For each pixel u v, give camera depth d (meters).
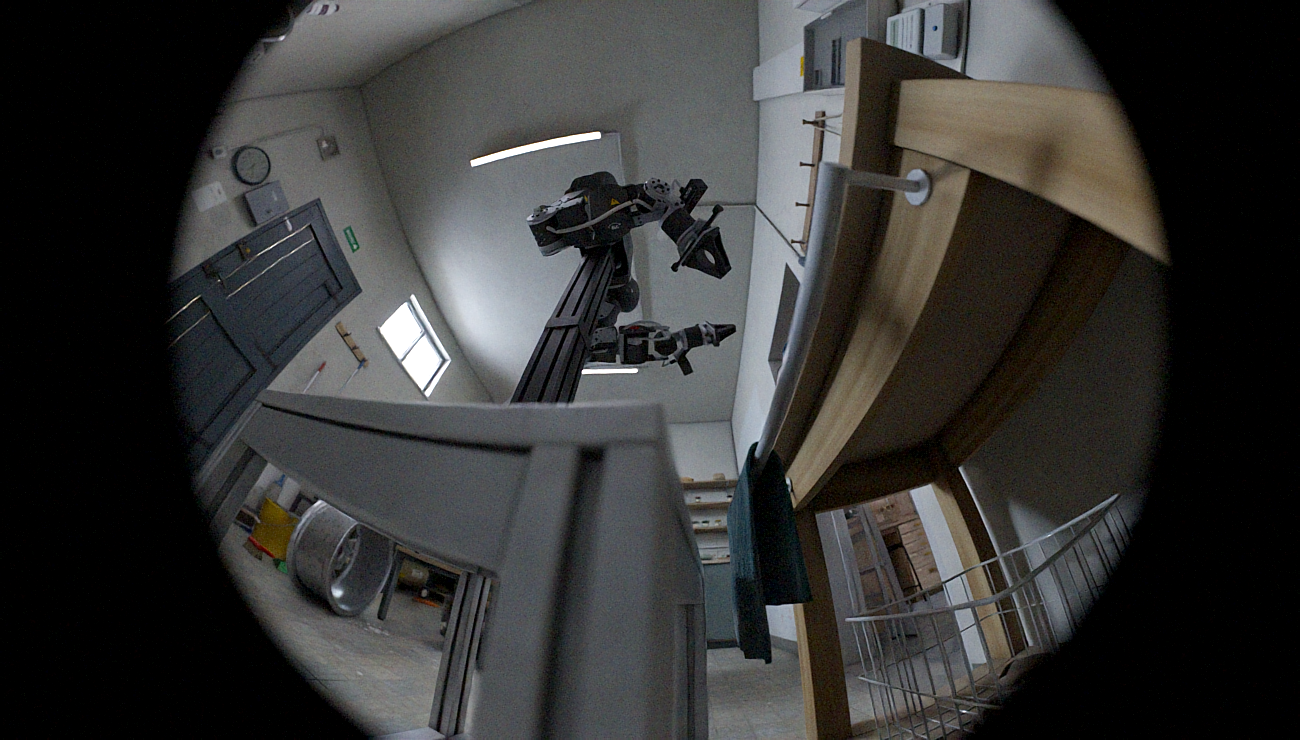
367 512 0.061
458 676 0.194
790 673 0.787
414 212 2.248
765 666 0.979
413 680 0.316
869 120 0.172
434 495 0.069
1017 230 0.205
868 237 0.237
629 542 0.058
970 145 0.101
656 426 0.084
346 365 1.688
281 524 0.565
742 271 2.742
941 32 0.288
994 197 0.189
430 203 2.214
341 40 0.655
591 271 0.615
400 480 0.072
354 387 1.754
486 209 2.316
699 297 2.930
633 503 0.066
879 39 0.473
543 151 2.040
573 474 0.075
